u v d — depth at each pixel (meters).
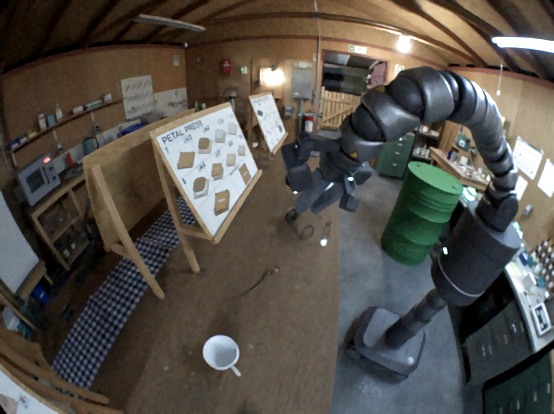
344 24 2.424
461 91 0.198
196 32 2.736
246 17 1.829
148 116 2.317
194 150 0.515
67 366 0.268
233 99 3.455
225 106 0.694
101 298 0.520
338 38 2.547
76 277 0.555
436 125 2.865
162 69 2.692
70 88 1.237
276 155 1.601
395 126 0.237
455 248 0.575
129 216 0.529
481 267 0.460
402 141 2.934
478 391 0.606
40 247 1.232
